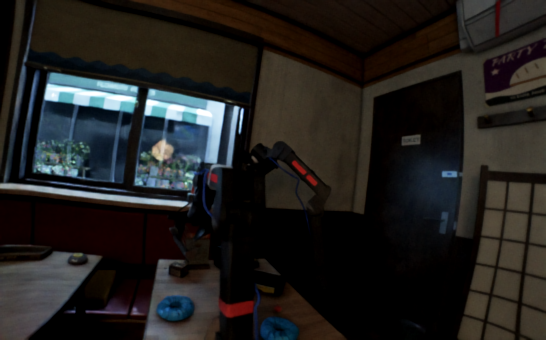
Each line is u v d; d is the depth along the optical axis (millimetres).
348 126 1908
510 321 677
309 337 532
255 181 388
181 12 1276
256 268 989
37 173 1005
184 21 1239
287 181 1658
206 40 1345
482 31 890
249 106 1478
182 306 560
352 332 1440
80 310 658
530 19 767
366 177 1838
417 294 1234
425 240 1267
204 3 1337
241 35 1399
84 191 1099
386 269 1509
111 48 1091
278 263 1645
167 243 1251
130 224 1158
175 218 598
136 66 1166
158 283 705
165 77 1246
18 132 928
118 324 791
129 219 1155
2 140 887
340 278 1932
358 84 1958
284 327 552
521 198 700
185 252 635
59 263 638
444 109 1230
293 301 727
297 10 1503
